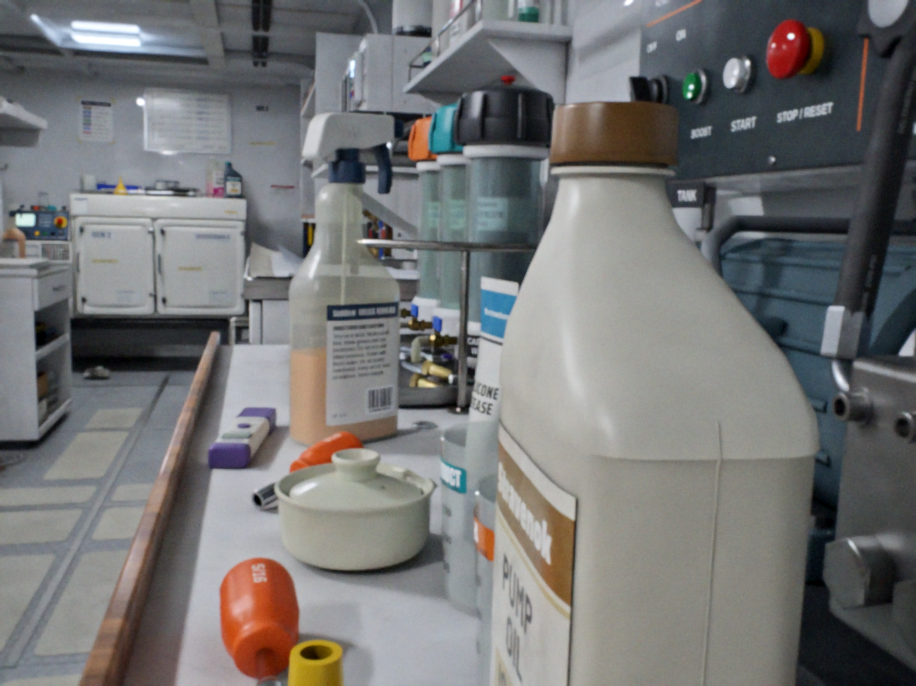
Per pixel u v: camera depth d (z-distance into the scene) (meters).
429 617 0.445
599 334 0.215
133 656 0.398
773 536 0.203
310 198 5.135
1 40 4.772
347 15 4.089
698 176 0.771
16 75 5.788
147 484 3.266
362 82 2.309
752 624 0.205
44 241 5.307
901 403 0.297
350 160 0.761
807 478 0.205
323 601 0.461
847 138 0.576
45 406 3.971
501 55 1.650
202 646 0.409
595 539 0.202
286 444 0.778
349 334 0.757
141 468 3.476
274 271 1.537
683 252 0.244
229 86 6.090
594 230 0.248
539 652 0.227
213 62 5.246
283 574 0.409
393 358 0.795
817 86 0.607
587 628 0.205
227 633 0.378
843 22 0.580
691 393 0.203
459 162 1.107
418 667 0.395
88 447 3.759
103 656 0.353
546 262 0.256
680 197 0.804
